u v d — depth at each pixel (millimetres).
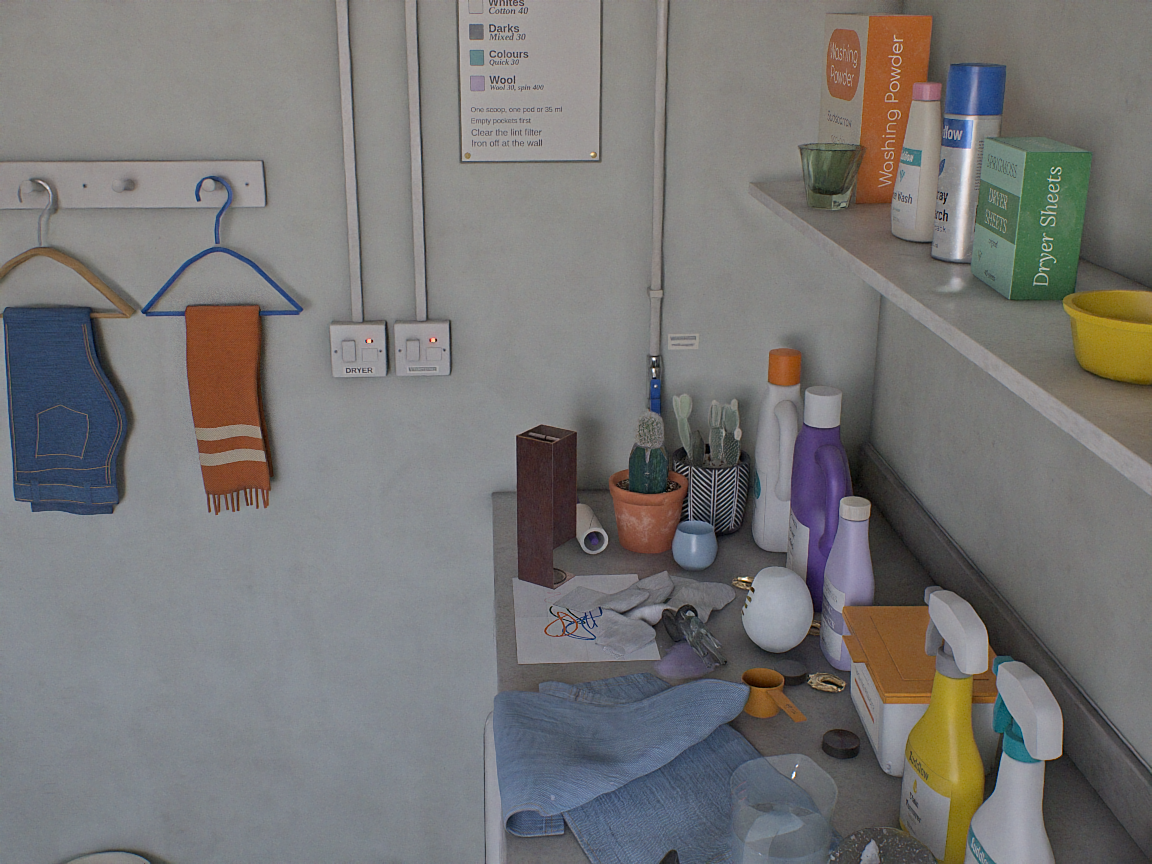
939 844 1237
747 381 2157
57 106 1945
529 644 1673
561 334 2110
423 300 2060
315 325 2077
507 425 2152
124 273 2030
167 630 2226
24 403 2012
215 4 1915
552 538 1796
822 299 2122
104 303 2042
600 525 1952
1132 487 1310
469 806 2377
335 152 1994
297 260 2042
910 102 1719
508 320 2096
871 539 1997
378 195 2019
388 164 2005
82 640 2220
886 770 1391
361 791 2352
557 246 2064
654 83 1995
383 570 2218
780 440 1873
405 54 1956
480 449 2162
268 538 2186
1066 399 918
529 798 1284
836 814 1331
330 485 2164
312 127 1980
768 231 2080
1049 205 1183
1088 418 877
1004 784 1098
